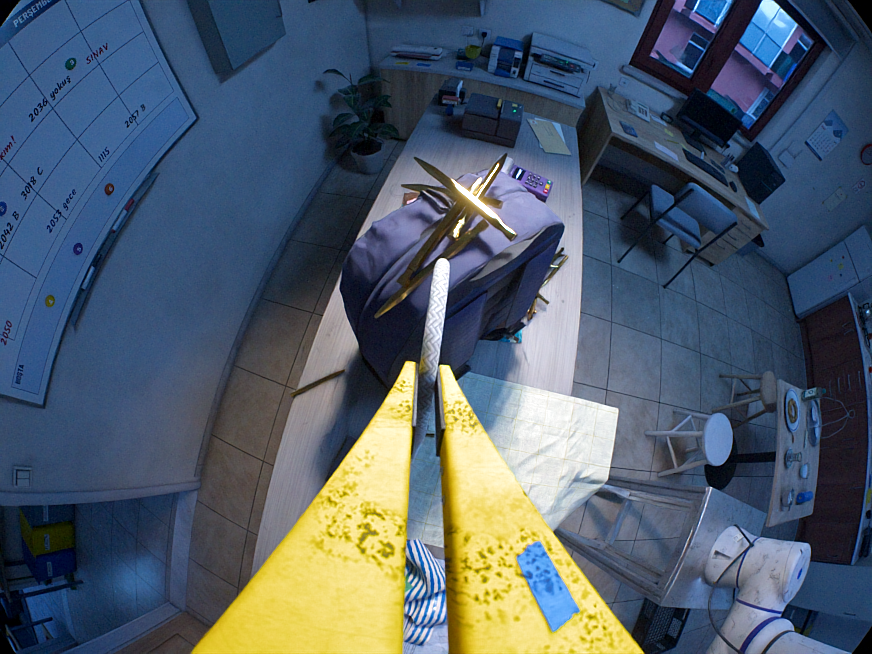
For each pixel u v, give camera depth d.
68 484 0.444
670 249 1.994
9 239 0.210
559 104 1.512
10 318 0.255
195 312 1.166
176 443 1.117
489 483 0.060
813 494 0.656
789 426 0.800
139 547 1.062
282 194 1.599
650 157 1.908
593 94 1.673
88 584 0.758
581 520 1.348
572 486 0.579
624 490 1.277
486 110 0.795
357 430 0.595
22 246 0.263
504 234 0.259
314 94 1.454
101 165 0.462
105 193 0.521
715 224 1.215
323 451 0.577
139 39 0.330
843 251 1.097
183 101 0.663
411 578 0.486
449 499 0.058
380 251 0.298
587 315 1.749
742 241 1.541
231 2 0.497
